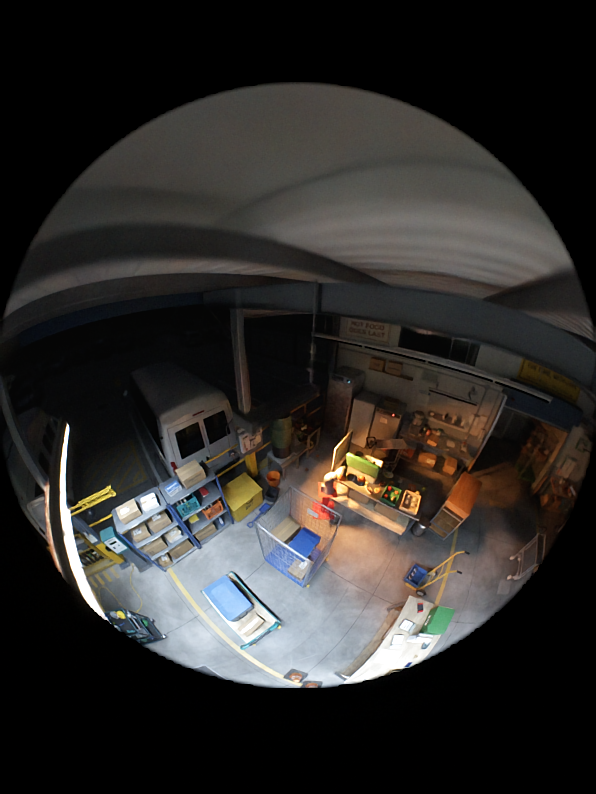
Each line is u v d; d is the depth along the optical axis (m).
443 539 2.659
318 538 2.212
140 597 1.474
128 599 1.318
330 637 1.423
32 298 0.551
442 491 3.773
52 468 0.572
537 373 2.507
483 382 3.464
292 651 1.209
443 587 1.796
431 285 1.862
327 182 0.463
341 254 1.170
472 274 0.912
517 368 2.867
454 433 4.211
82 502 1.412
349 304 1.766
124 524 1.614
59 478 0.578
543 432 3.250
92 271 0.771
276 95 0.105
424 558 2.433
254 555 2.719
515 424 4.698
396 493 2.995
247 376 3.418
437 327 1.339
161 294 2.639
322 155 0.340
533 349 0.849
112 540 1.579
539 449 3.028
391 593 1.980
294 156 0.351
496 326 1.023
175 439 3.478
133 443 5.756
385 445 4.189
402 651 0.692
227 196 0.575
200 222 0.801
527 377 2.711
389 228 0.601
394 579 2.202
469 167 0.193
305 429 4.879
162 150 0.212
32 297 0.534
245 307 2.716
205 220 0.787
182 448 3.895
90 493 3.473
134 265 1.048
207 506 2.842
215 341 20.220
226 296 2.932
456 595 1.543
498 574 1.460
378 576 2.307
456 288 1.619
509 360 2.970
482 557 2.005
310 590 2.187
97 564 1.557
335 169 0.407
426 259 0.913
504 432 5.051
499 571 1.508
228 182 0.471
